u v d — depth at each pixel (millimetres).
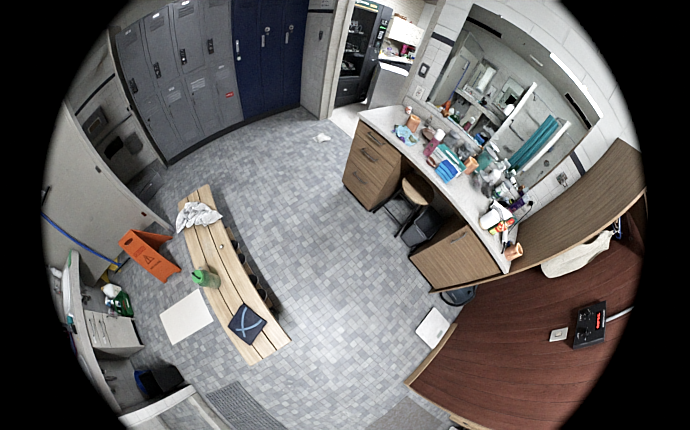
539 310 511
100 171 279
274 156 1817
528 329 495
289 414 709
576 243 265
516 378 299
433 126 1139
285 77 1793
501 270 718
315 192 1688
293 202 1594
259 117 2068
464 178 921
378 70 2023
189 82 983
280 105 2136
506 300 897
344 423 726
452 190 836
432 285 1340
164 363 571
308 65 1761
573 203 365
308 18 1194
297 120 2202
